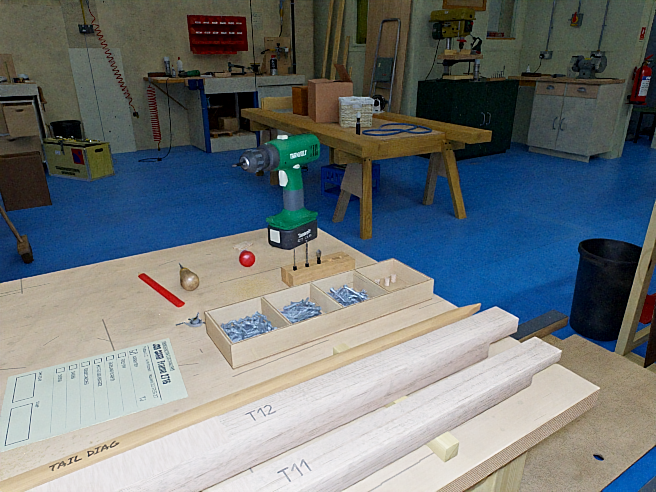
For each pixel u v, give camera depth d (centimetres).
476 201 405.6
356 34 617.6
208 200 411.4
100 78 566.1
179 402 59.6
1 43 508.3
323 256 93.8
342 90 392.1
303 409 49.2
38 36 523.2
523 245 315.0
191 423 52.3
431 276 272.9
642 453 136.5
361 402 53.6
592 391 61.2
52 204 402.6
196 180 474.1
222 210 385.8
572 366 173.8
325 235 112.6
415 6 516.9
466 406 52.6
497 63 608.6
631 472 146.6
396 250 308.1
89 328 75.5
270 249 104.9
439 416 50.3
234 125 647.6
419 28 527.0
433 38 525.8
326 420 51.5
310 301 82.0
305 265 89.5
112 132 589.6
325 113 396.8
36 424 56.0
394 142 333.4
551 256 298.3
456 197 360.8
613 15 521.8
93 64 558.2
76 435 54.6
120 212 382.2
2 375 64.7
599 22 535.4
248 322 73.9
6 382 63.3
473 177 480.6
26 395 60.7
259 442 47.3
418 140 343.0
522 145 636.3
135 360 67.5
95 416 57.2
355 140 306.6
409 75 546.5
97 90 568.0
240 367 65.9
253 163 91.3
